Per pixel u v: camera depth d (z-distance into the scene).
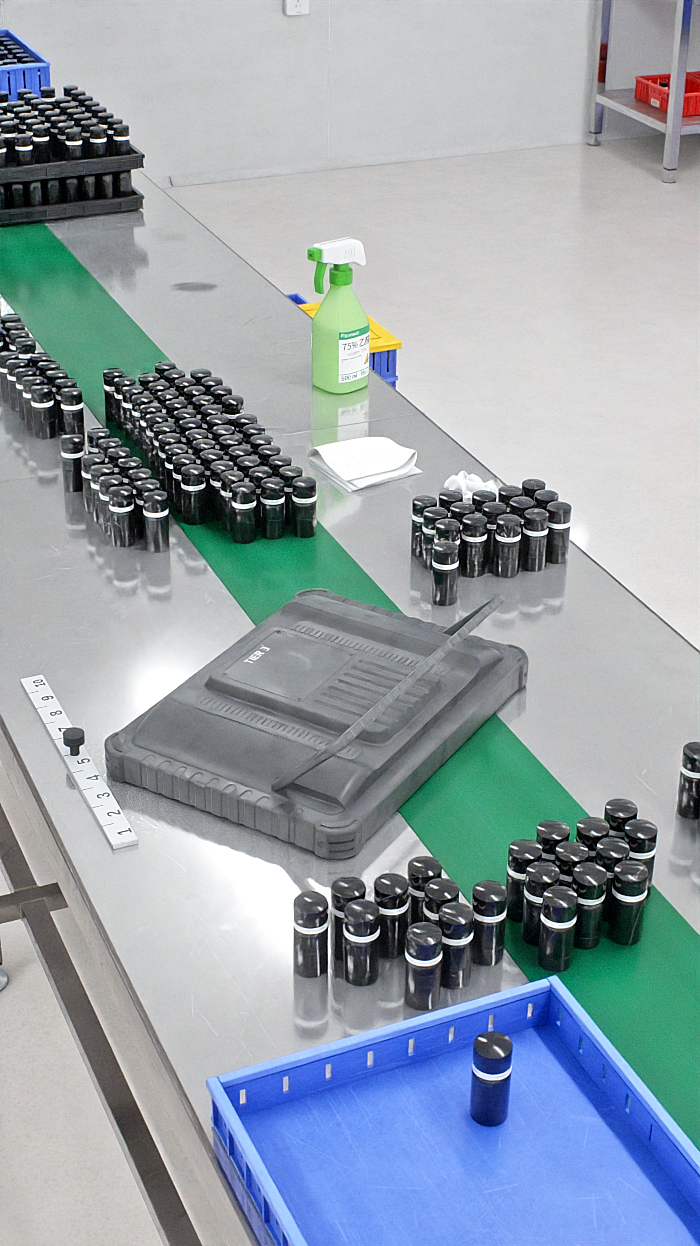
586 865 1.558
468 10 6.557
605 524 4.117
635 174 6.586
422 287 5.493
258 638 1.923
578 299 5.415
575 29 6.761
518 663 1.929
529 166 6.660
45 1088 2.558
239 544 2.232
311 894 1.527
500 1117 1.381
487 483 2.356
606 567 3.937
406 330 5.174
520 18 6.652
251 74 6.346
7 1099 2.538
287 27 6.319
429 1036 1.435
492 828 1.728
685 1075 1.441
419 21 6.502
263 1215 1.297
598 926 1.566
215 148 6.418
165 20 6.138
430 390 4.790
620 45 6.865
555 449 4.471
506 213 6.153
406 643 1.929
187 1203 2.377
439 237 5.917
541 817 1.744
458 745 1.838
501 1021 1.462
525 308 5.342
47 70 4.130
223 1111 1.340
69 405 2.467
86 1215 2.357
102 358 2.762
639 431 4.572
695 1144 1.376
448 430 4.565
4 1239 2.320
